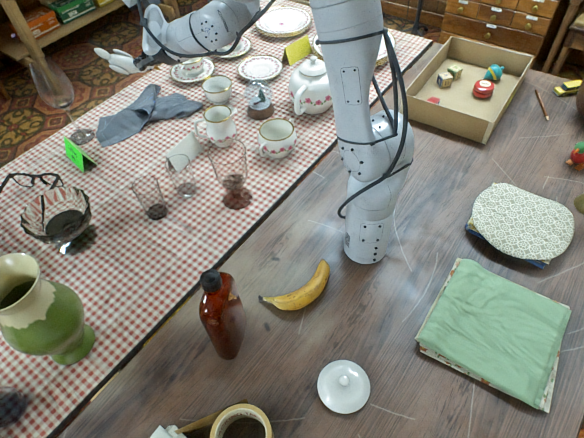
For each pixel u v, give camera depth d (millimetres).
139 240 968
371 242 835
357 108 616
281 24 1514
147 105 1233
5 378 786
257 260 916
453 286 822
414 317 815
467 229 929
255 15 732
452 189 1011
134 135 1203
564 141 1090
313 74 1124
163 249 949
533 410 702
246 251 933
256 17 703
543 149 1077
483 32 2351
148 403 743
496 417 698
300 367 768
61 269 931
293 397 736
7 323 660
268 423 667
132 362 791
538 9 2124
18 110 2586
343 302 843
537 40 2218
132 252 948
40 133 2434
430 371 750
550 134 1110
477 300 812
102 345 815
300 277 884
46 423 732
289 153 1114
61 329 698
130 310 859
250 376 763
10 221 1026
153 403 743
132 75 2756
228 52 758
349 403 709
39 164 1149
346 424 704
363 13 550
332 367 748
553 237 867
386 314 822
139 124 1215
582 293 826
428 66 1227
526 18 2181
